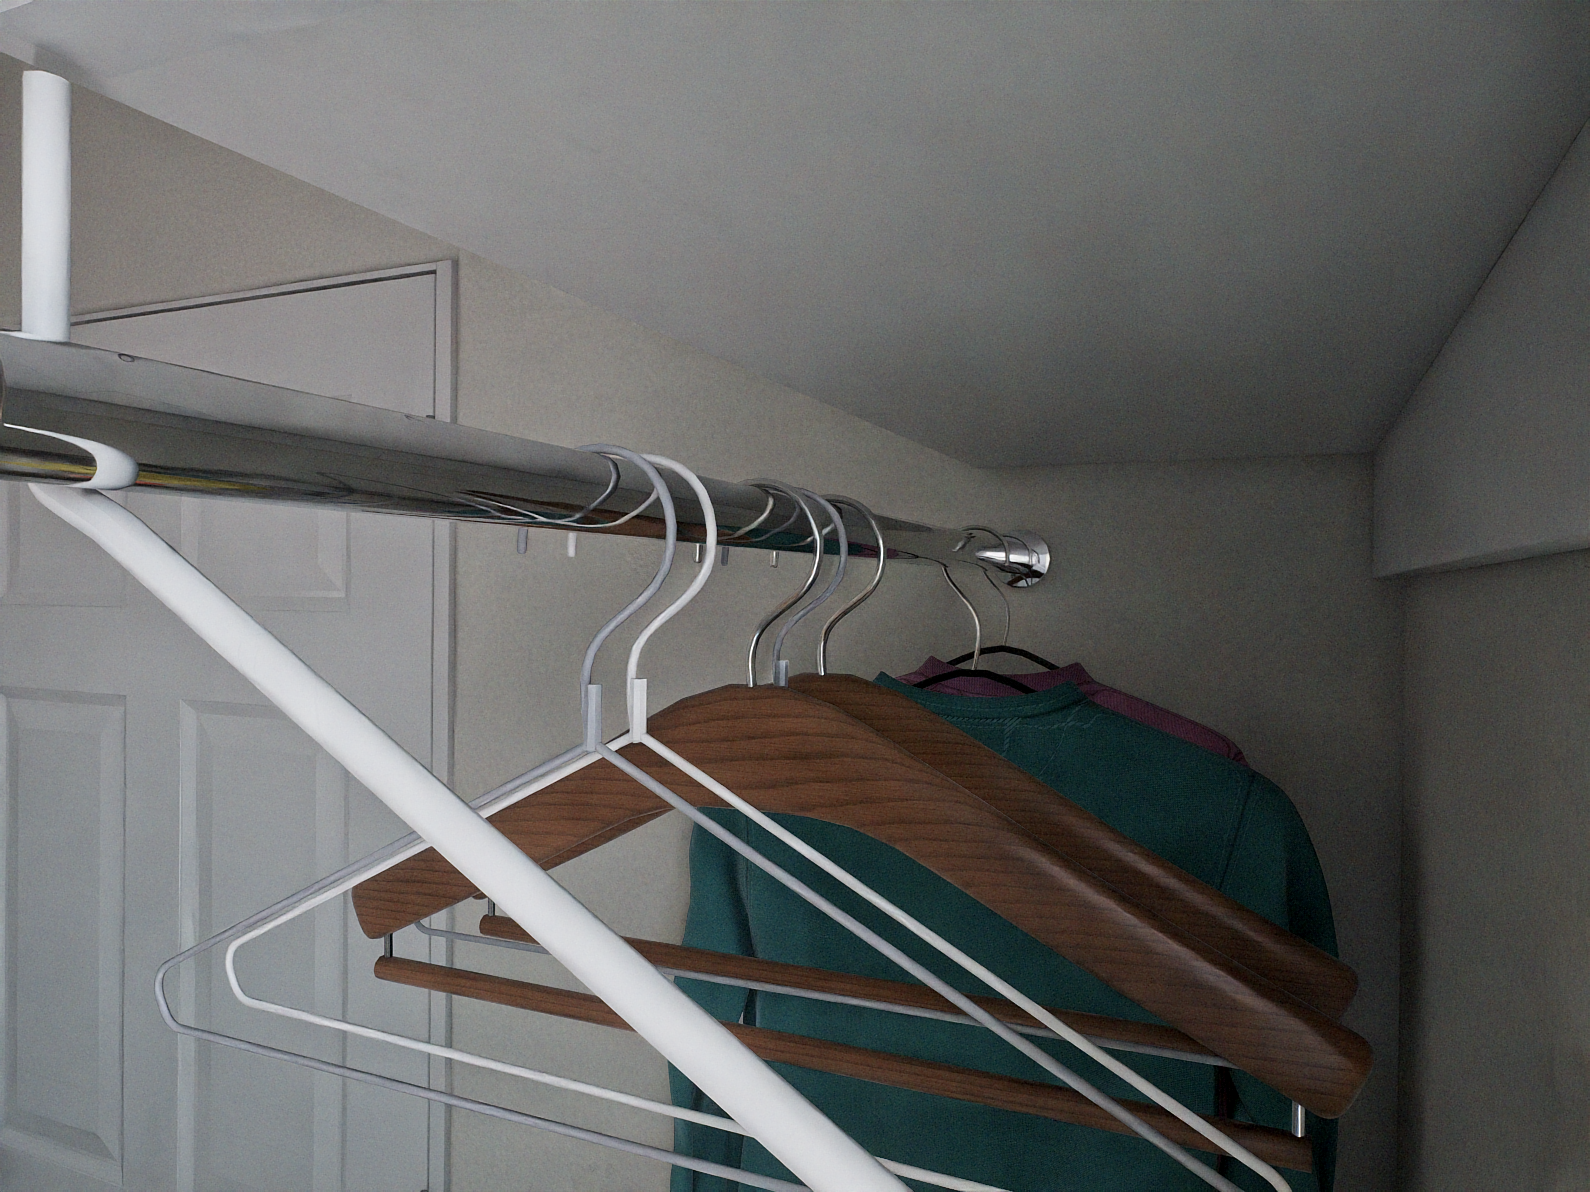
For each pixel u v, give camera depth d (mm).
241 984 1270
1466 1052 501
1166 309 397
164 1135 1320
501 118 242
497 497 277
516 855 159
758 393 988
